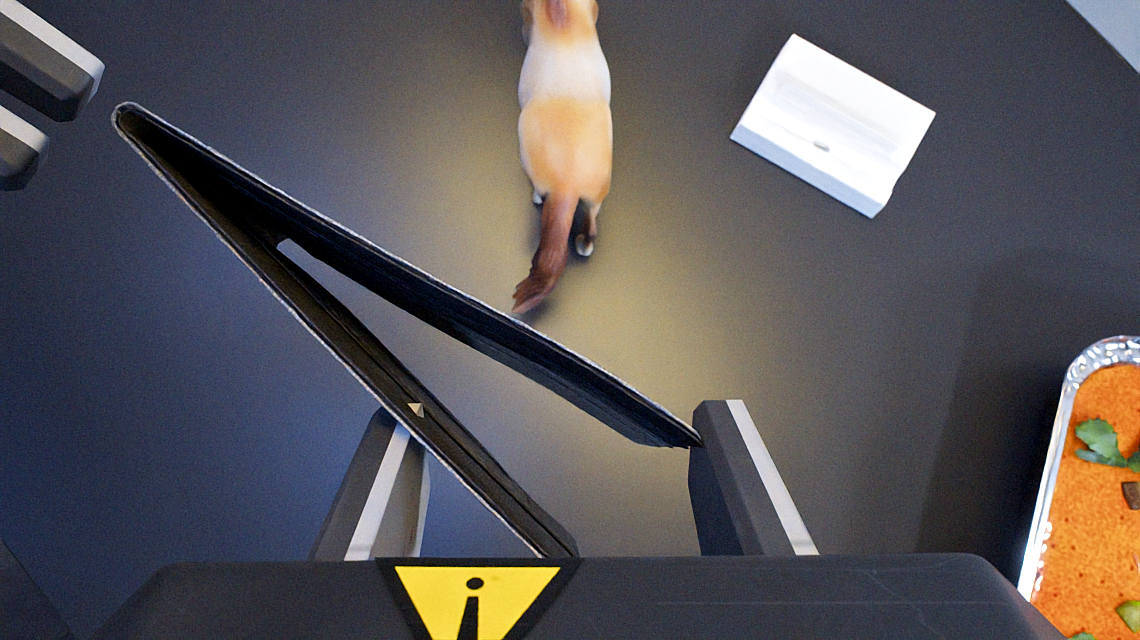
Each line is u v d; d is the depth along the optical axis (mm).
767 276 551
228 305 542
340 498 124
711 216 556
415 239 550
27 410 530
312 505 525
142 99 561
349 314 219
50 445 527
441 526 524
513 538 524
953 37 578
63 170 553
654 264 551
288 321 541
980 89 573
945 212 560
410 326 542
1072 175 565
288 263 188
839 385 542
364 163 557
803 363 543
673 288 549
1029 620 87
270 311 542
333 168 556
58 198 550
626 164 561
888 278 553
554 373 171
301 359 538
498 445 532
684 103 568
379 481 128
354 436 531
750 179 561
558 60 441
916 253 555
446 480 528
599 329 544
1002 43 578
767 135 539
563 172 437
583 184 440
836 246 555
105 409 531
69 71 139
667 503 529
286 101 563
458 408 535
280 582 90
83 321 539
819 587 89
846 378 542
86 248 546
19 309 539
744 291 549
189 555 519
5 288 541
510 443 532
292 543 521
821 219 558
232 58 566
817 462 534
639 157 561
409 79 566
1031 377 545
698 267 551
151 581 91
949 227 558
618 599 87
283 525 523
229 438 530
